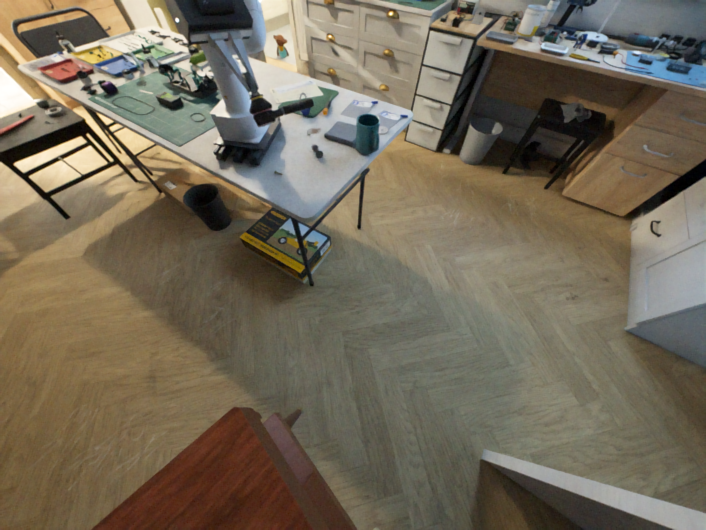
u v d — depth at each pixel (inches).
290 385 44.47
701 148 50.28
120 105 37.87
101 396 42.99
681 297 43.37
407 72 74.08
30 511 35.30
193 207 54.07
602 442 40.91
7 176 71.80
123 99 38.83
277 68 46.04
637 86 58.32
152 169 74.65
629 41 53.96
